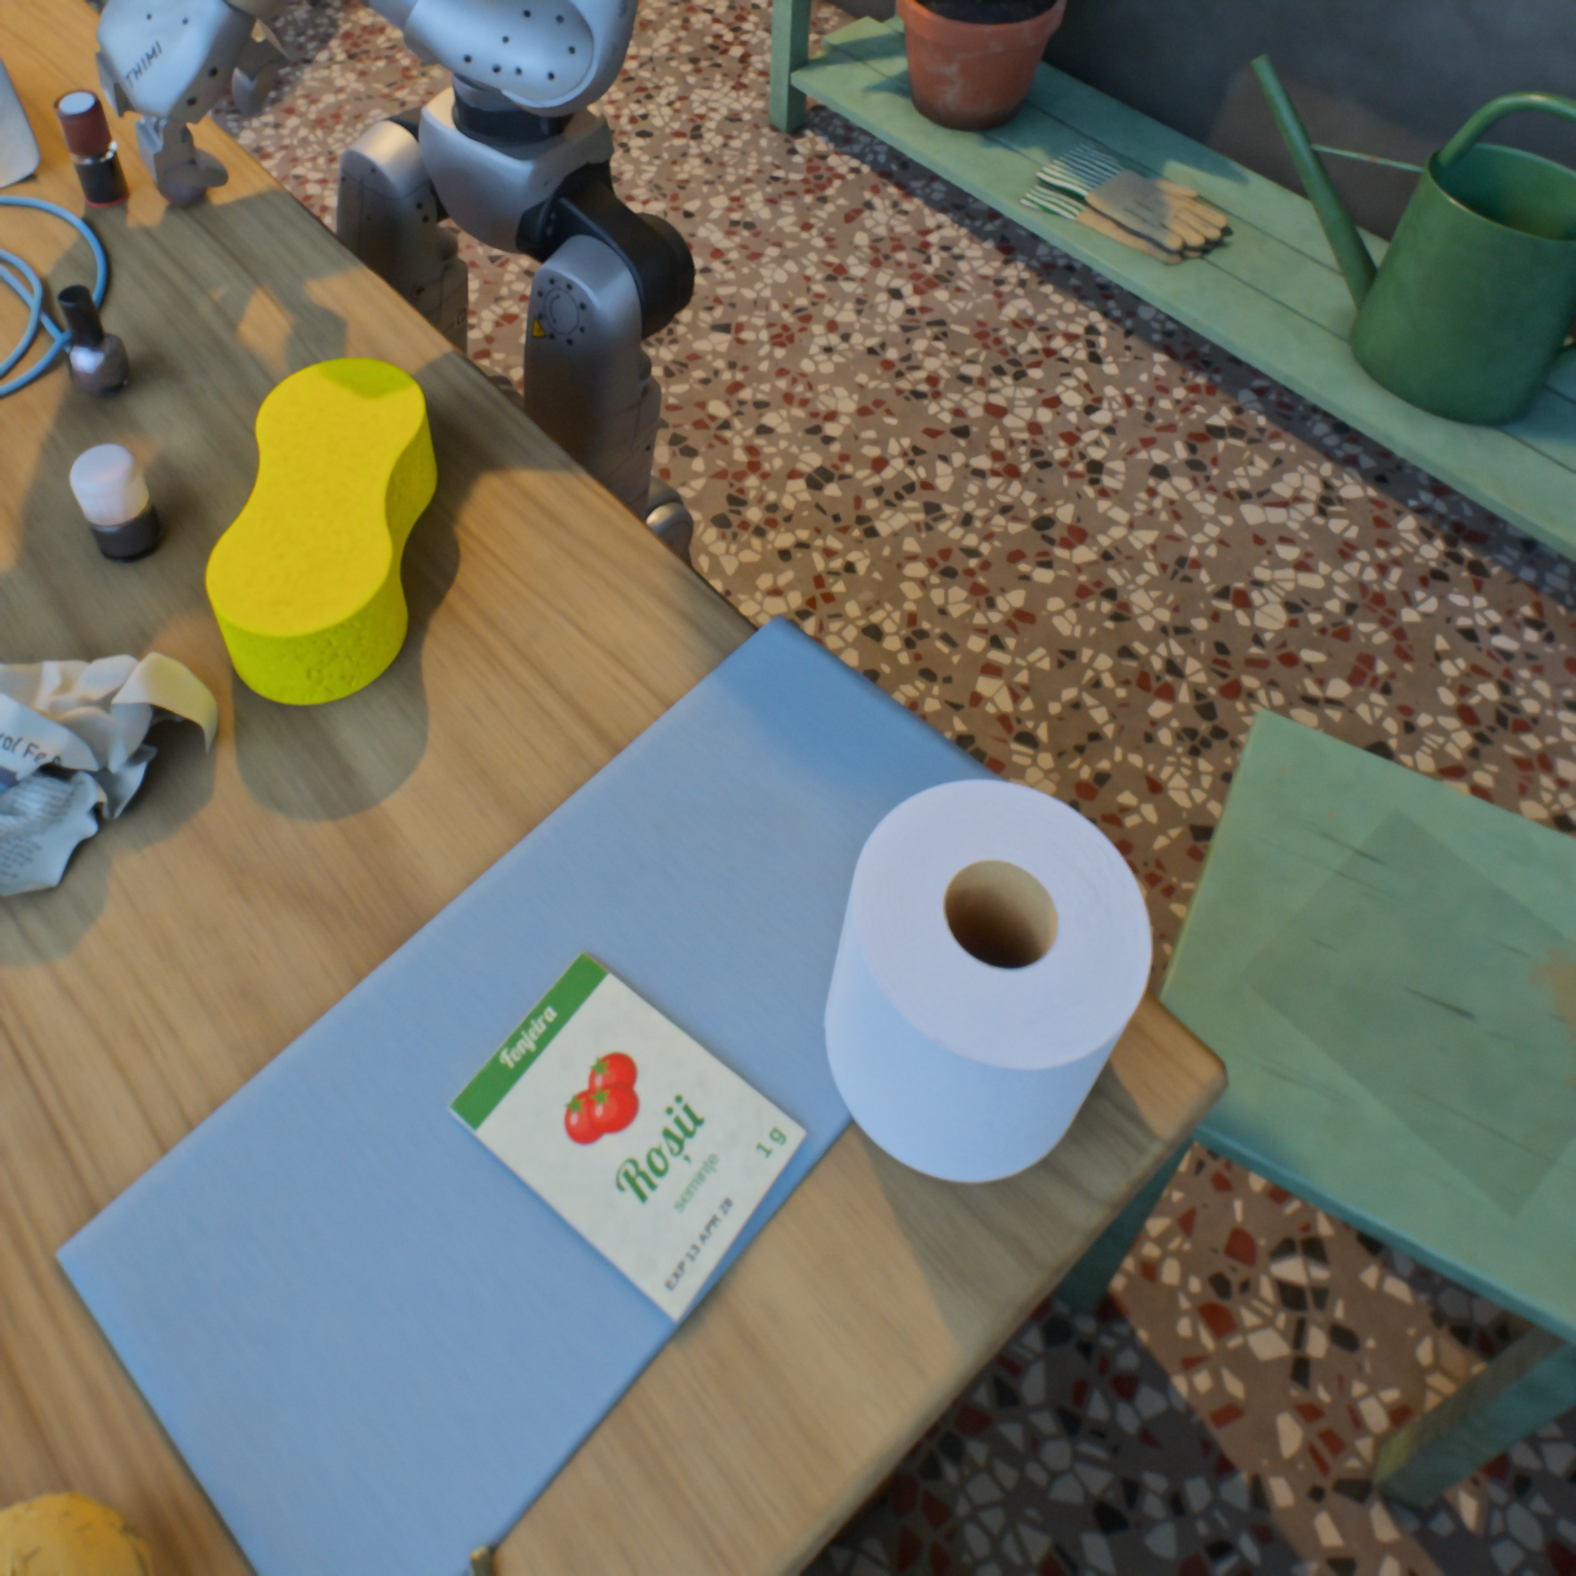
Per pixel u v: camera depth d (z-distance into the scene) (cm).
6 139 106.9
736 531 183.5
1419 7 187.7
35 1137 58.4
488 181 113.3
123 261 98.0
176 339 92.3
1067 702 164.9
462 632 75.8
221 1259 54.8
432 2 84.4
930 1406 51.9
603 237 112.8
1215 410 197.7
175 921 64.8
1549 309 166.7
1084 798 156.3
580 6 85.3
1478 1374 100.0
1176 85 222.5
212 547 80.1
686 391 201.6
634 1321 53.4
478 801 68.8
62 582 78.5
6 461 84.9
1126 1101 58.8
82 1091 59.6
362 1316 53.5
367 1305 53.8
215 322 93.4
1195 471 189.8
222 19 84.4
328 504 74.8
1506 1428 97.2
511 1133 57.7
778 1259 54.9
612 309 111.2
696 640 75.2
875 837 54.5
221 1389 51.9
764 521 184.7
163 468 84.4
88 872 66.5
